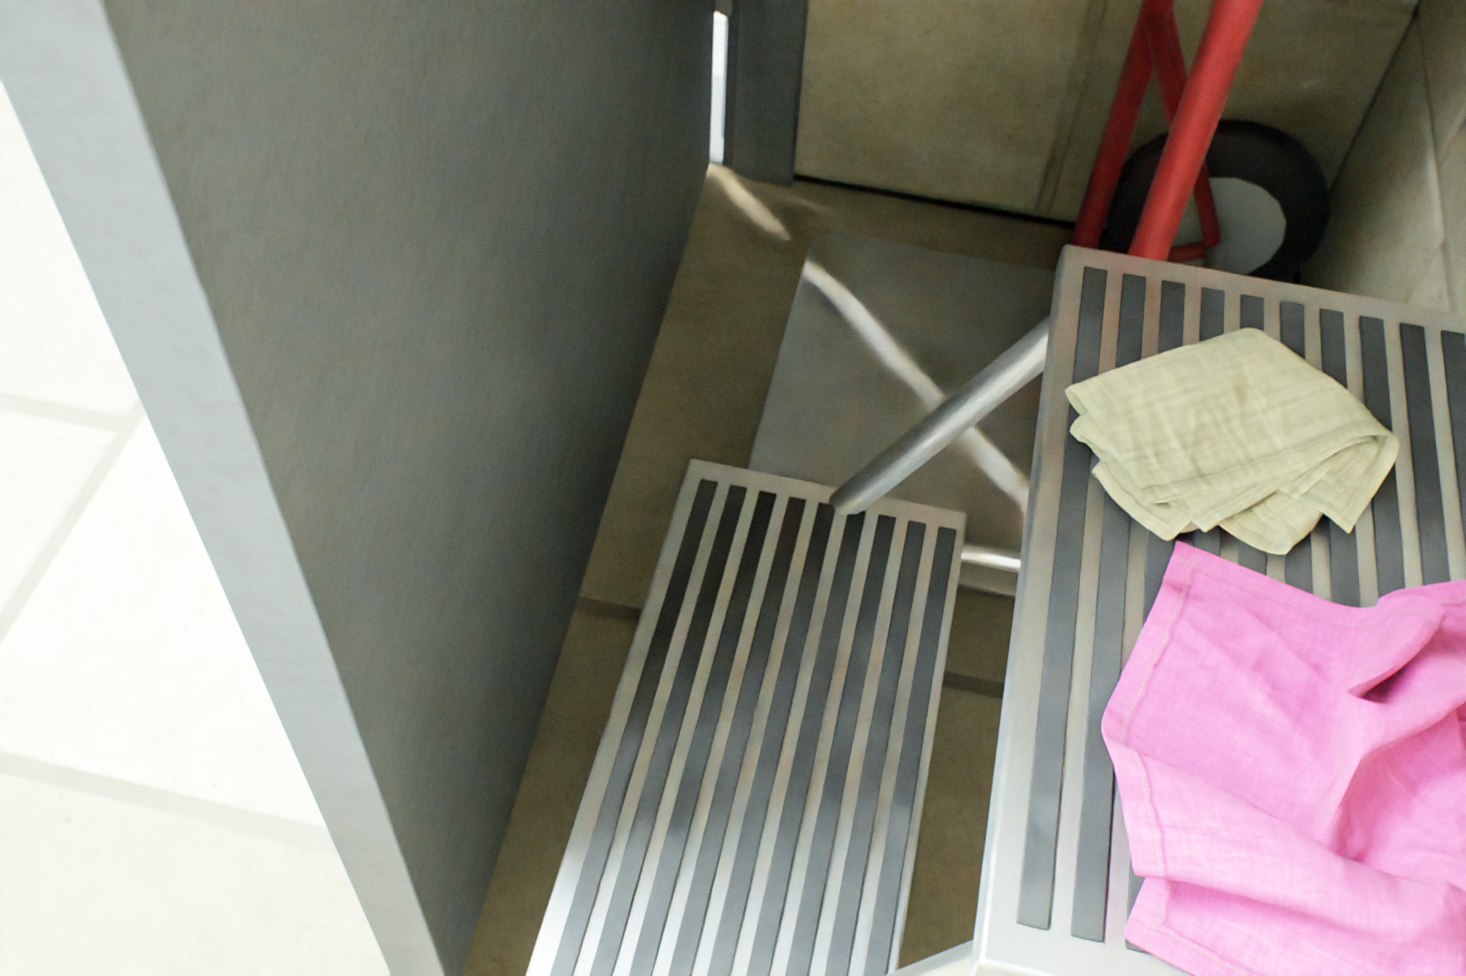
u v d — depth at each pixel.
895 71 1.386
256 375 0.490
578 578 1.155
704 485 0.950
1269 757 0.569
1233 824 0.512
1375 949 0.494
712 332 1.372
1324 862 0.502
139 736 1.087
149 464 1.247
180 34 0.403
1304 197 1.289
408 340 0.641
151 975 0.978
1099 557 0.631
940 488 1.254
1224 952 0.520
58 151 0.406
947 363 1.346
